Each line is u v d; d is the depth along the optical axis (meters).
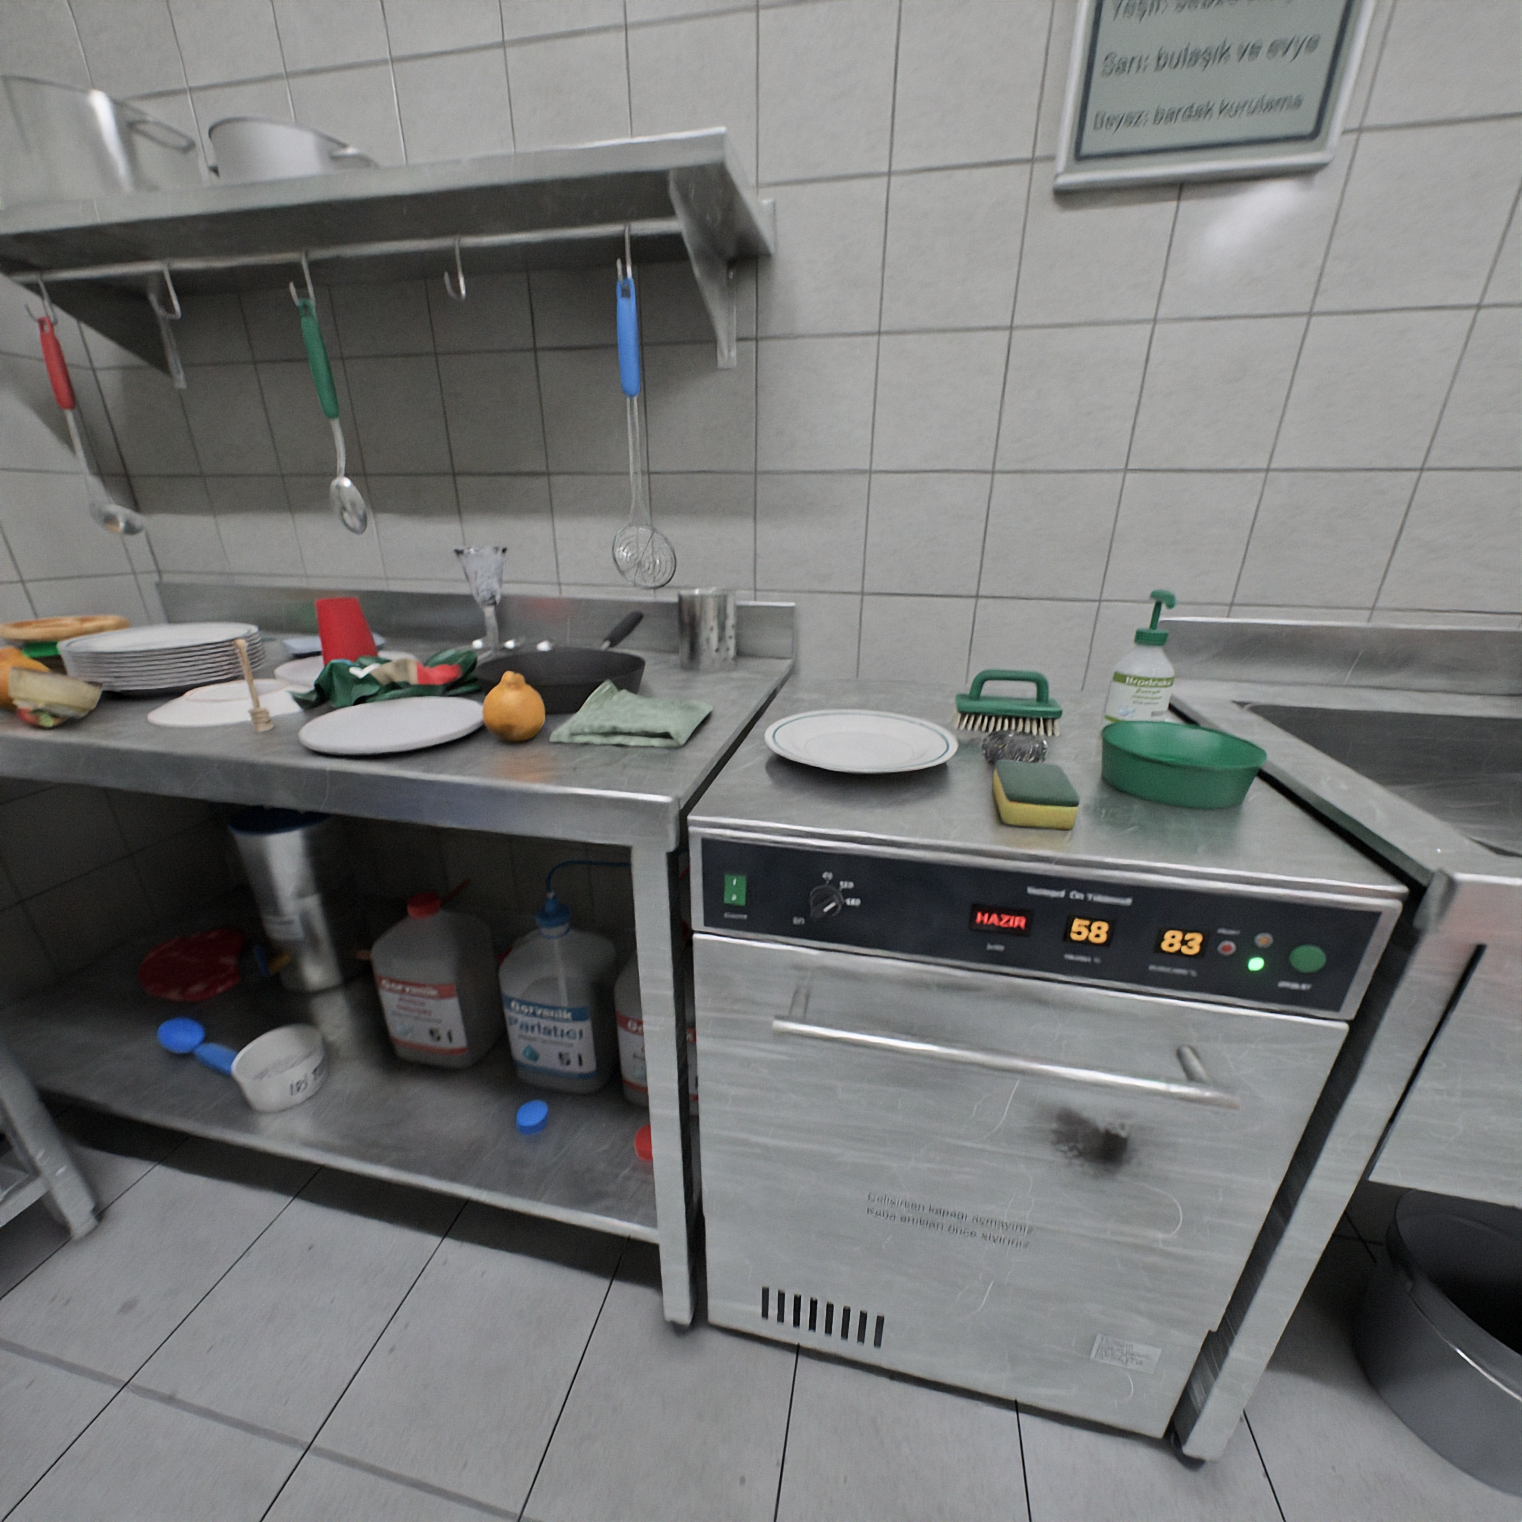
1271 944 0.548
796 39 0.923
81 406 1.324
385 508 1.313
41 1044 1.181
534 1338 0.957
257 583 1.441
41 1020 1.236
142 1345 0.945
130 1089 1.091
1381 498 0.971
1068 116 0.875
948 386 1.035
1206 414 0.979
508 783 0.631
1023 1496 0.806
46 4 1.111
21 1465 0.825
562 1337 0.958
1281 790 0.822
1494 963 0.519
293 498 1.348
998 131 0.913
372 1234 1.092
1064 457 1.037
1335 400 0.941
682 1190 0.839
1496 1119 0.566
